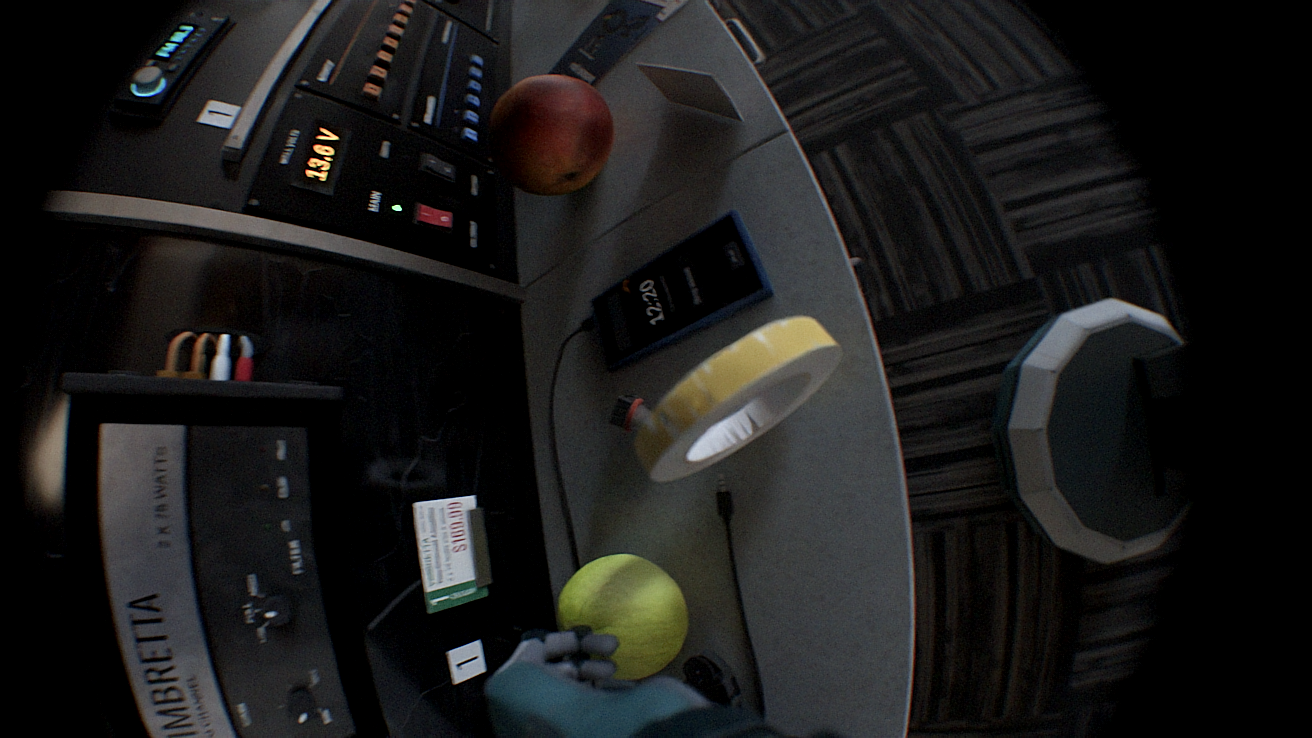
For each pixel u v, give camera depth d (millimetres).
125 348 136
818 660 199
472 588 297
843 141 880
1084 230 440
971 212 659
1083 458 376
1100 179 367
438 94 375
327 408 212
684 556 275
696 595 266
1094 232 419
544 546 384
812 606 207
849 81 830
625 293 308
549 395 388
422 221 334
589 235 356
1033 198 529
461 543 300
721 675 228
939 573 721
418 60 358
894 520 179
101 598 81
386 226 307
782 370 138
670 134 289
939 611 705
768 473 234
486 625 312
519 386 404
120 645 81
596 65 357
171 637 106
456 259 365
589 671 187
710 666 233
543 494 392
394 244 314
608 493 329
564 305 377
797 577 216
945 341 742
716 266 251
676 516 281
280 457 181
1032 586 542
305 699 144
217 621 130
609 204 338
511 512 363
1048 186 490
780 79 991
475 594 298
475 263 384
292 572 171
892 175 796
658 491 294
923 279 772
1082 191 419
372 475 269
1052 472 422
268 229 216
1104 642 353
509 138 275
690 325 265
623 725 92
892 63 719
